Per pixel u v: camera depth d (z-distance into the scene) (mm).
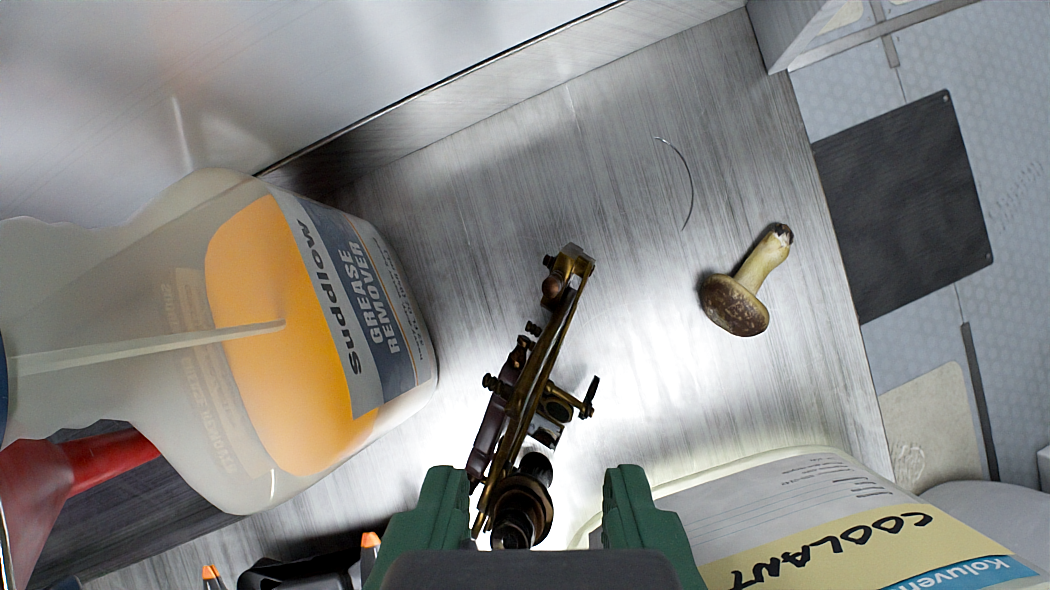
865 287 1214
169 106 172
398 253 311
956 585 142
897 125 1195
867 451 301
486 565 54
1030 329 1197
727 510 243
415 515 121
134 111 165
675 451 306
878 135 1199
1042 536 823
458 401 312
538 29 236
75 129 156
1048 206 1182
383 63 211
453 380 312
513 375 238
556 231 305
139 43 139
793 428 302
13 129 137
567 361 308
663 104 300
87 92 144
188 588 326
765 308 271
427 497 130
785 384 302
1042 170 1180
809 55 1202
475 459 249
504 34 228
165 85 161
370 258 255
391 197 310
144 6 128
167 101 169
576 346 307
